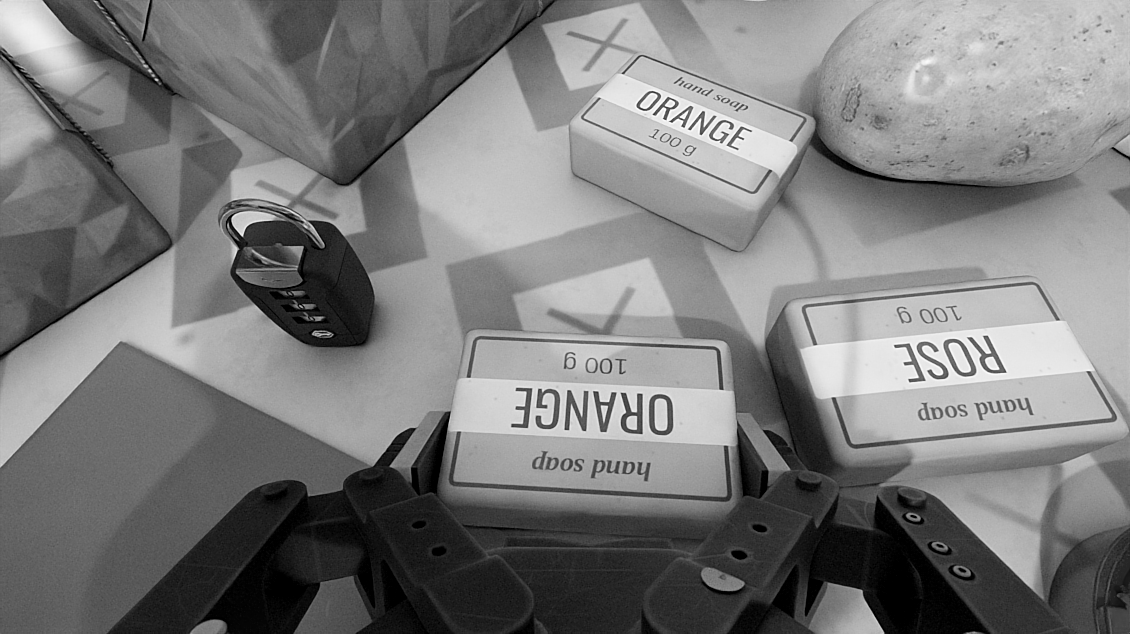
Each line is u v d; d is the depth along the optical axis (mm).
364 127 226
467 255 215
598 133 206
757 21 277
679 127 205
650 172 203
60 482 177
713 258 210
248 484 174
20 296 193
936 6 177
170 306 209
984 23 170
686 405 152
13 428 188
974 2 173
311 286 164
